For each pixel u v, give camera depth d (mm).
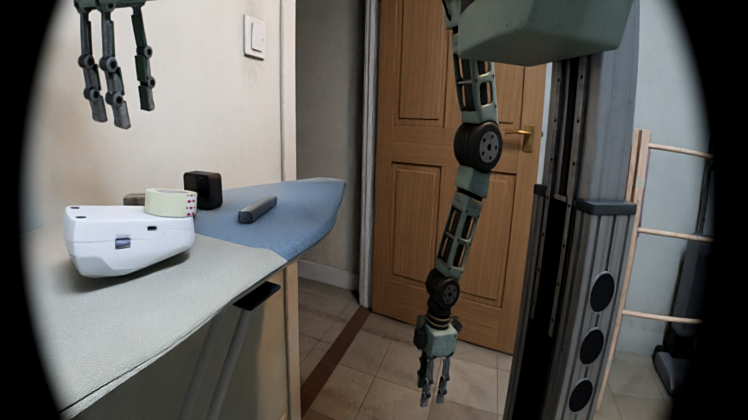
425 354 885
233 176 844
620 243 505
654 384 1416
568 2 372
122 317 230
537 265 623
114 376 183
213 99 756
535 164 1538
